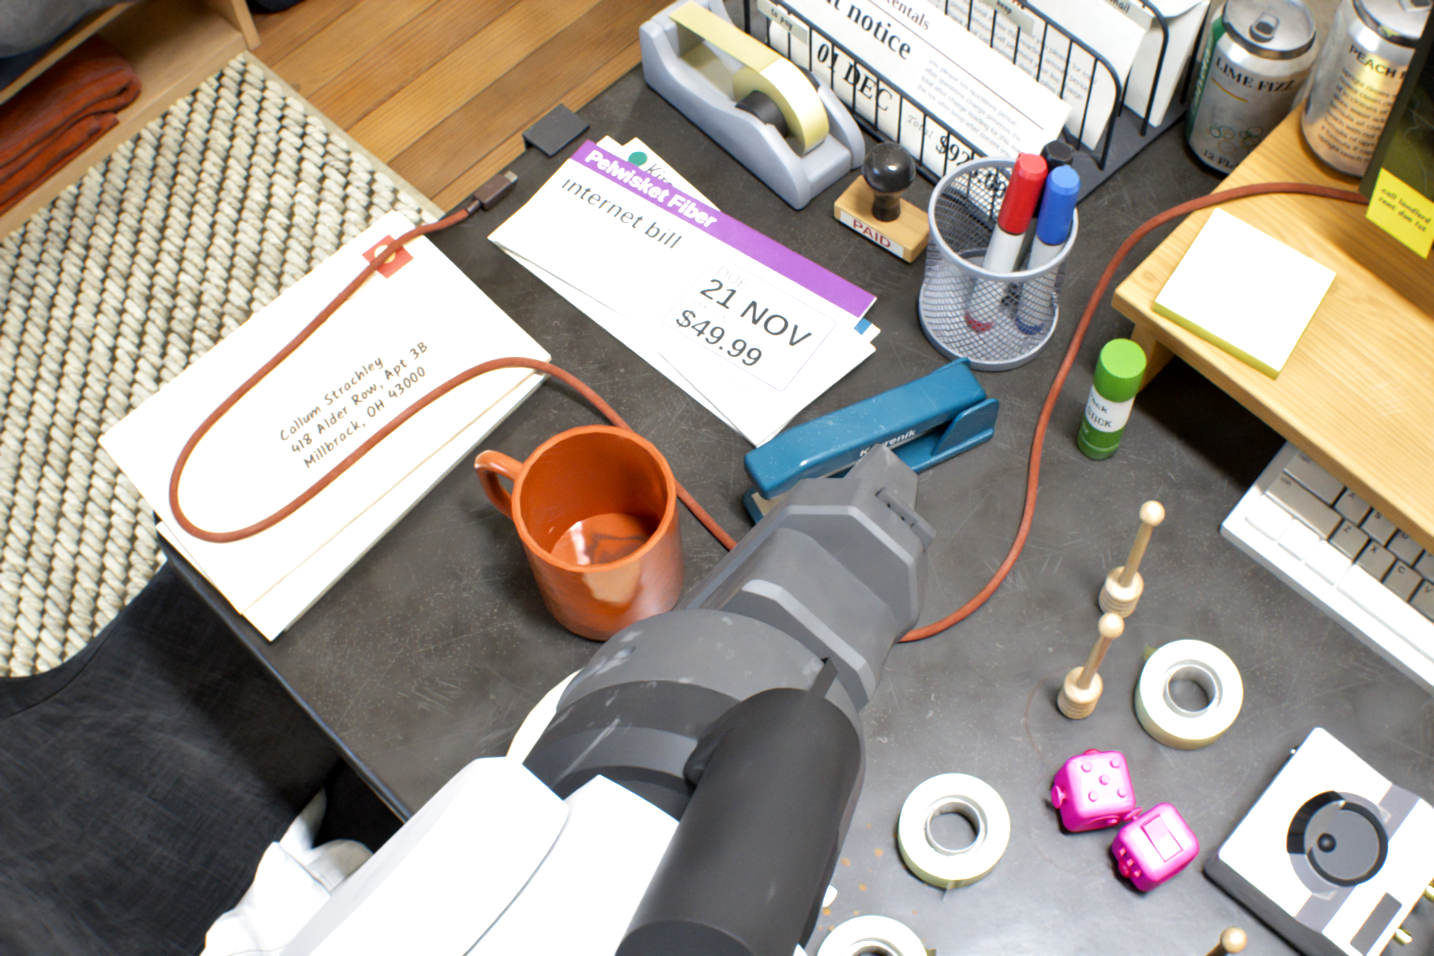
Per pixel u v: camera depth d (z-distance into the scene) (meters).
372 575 0.923
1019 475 0.938
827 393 0.967
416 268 0.995
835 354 0.971
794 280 0.994
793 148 1.019
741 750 0.382
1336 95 0.867
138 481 0.934
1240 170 0.921
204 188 1.992
